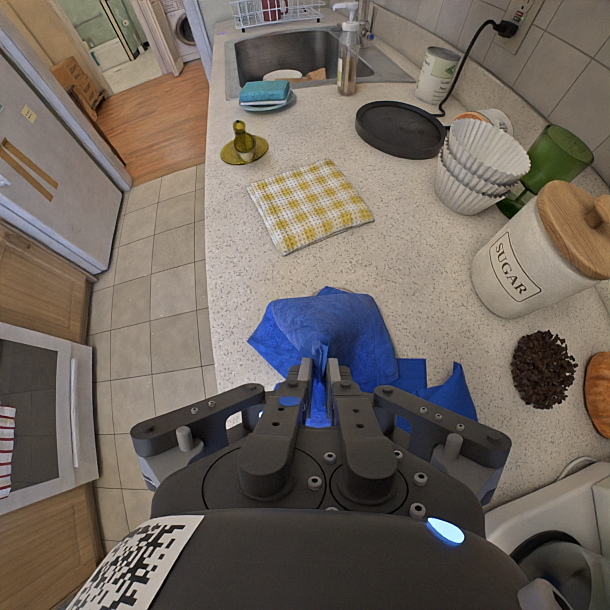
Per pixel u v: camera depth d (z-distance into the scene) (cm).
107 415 109.8
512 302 23.1
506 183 24.3
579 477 17.2
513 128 31.6
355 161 37.2
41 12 139.5
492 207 33.1
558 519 14.9
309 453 6.4
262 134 41.2
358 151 38.1
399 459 5.8
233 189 36.3
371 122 38.9
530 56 25.5
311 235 31.5
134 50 312.3
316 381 14.2
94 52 285.0
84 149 123.1
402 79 48.4
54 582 53.1
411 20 46.8
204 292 131.4
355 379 22.2
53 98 86.9
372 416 7.3
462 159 24.9
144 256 143.0
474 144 29.1
